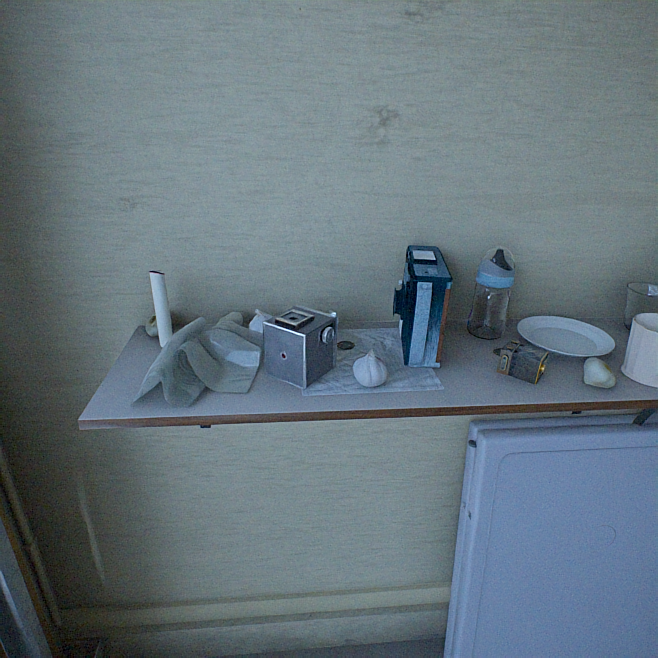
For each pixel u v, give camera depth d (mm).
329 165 756
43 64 661
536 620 1092
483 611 1068
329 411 624
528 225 832
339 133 737
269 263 818
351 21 673
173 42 664
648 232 859
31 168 718
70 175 727
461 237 830
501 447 939
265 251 808
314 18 667
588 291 901
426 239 825
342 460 1027
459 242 834
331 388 671
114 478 990
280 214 783
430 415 643
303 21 668
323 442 1000
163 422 607
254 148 735
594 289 900
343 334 830
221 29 663
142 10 645
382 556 1175
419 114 736
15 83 668
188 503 1039
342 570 1183
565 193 813
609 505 1010
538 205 818
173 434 955
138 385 668
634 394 677
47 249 772
